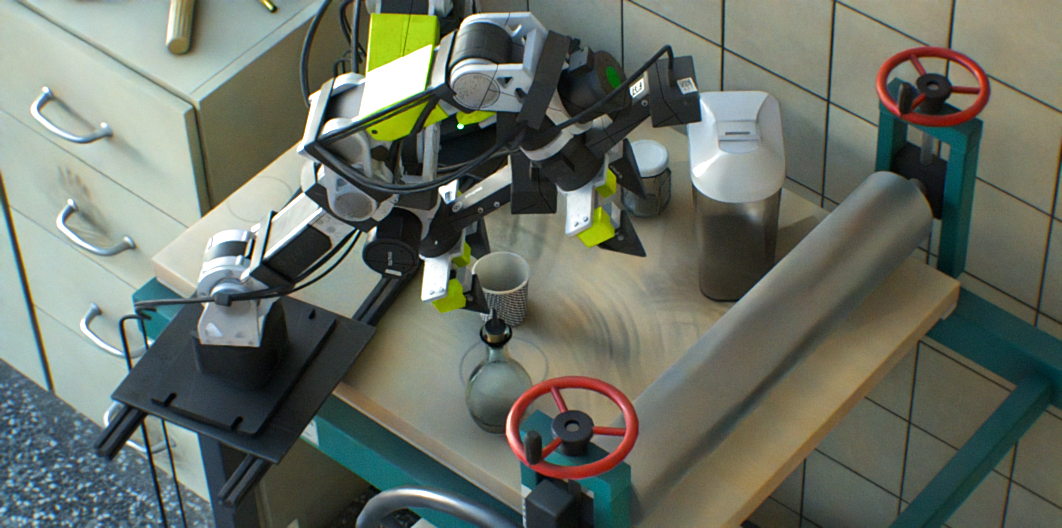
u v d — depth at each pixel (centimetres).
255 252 254.0
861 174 298.1
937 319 276.1
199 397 263.2
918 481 326.0
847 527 342.9
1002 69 272.1
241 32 308.9
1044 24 263.9
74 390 371.5
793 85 297.0
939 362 308.9
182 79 303.2
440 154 288.9
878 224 266.7
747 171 261.4
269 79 309.6
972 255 293.3
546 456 233.4
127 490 375.7
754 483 257.8
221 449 292.8
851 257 263.8
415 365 270.3
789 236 282.0
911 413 318.9
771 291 260.0
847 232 265.4
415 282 278.8
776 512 352.4
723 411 251.8
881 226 266.8
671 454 247.5
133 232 327.7
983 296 296.2
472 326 274.0
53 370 372.4
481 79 231.0
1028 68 269.3
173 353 268.8
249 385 263.3
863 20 282.3
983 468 268.0
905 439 322.7
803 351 259.5
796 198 286.2
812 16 287.6
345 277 279.5
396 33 256.0
